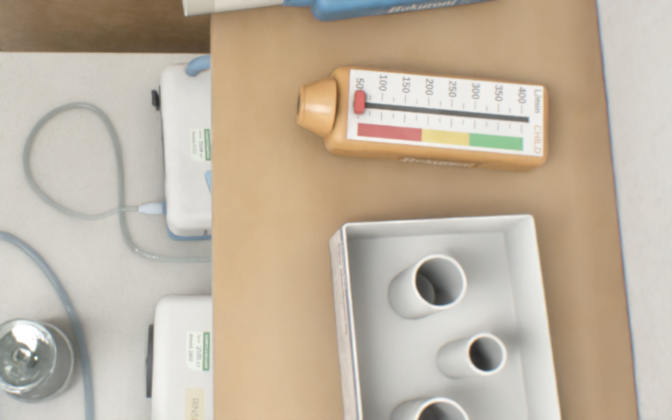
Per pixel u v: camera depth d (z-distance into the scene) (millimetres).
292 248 637
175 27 1587
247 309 627
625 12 643
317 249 637
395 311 624
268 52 667
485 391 618
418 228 614
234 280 631
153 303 1184
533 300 597
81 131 1231
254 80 662
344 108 628
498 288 633
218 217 640
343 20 674
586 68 670
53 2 1491
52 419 1151
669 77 587
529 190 649
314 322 626
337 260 610
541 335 587
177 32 1607
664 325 591
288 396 615
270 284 631
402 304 601
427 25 674
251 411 613
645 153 616
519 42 673
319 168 649
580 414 617
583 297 634
